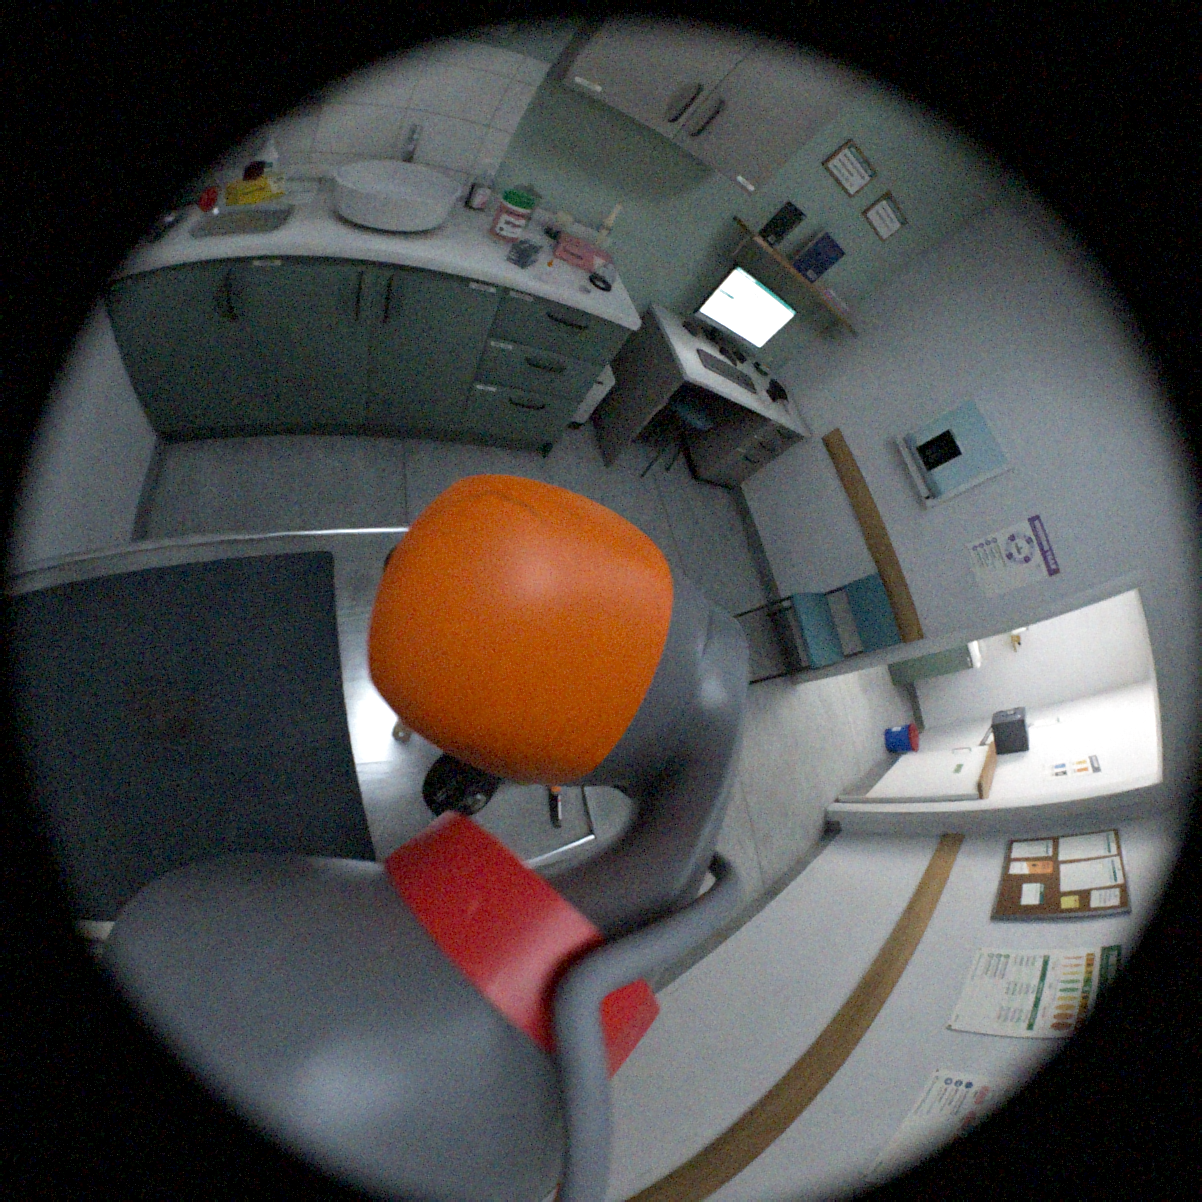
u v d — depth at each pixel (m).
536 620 0.106
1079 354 0.778
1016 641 2.635
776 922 1.535
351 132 0.499
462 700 0.105
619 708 0.125
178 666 0.349
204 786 0.333
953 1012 0.626
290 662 0.440
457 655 0.101
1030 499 1.195
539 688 0.110
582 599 0.112
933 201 0.898
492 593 0.102
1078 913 0.602
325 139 0.477
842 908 1.448
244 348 0.755
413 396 1.248
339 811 0.423
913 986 0.825
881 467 1.821
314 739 0.432
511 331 1.106
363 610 0.519
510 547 0.105
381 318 0.897
